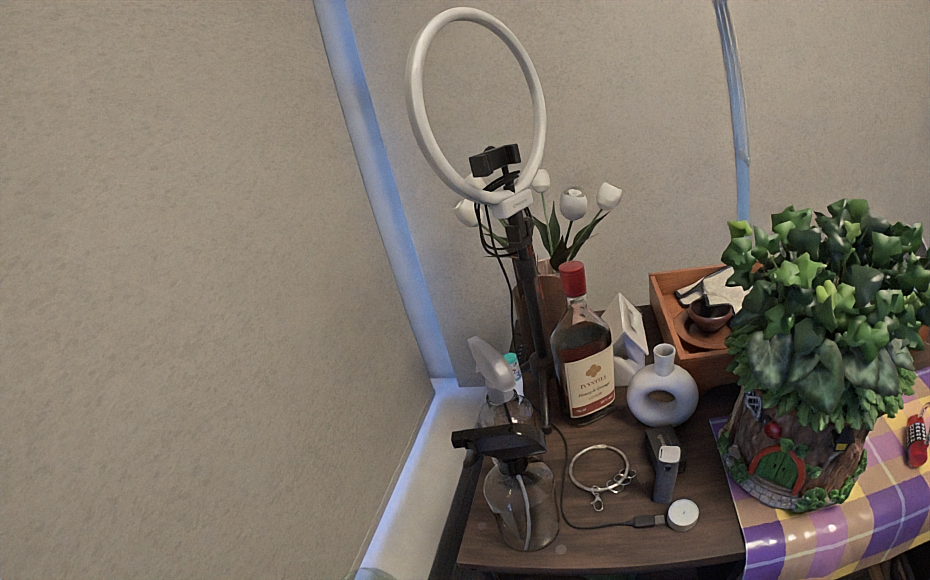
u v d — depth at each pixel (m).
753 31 0.652
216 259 0.542
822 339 0.250
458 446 0.368
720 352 0.513
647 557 0.348
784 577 0.278
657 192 0.887
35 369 0.256
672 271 0.776
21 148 0.248
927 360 0.369
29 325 0.257
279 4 0.697
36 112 0.260
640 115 0.820
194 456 0.440
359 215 0.974
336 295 0.843
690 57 0.728
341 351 0.830
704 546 0.332
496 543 0.425
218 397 0.506
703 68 0.730
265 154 0.666
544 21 0.778
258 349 0.604
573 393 0.544
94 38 0.319
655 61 0.756
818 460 0.288
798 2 0.577
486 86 0.876
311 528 0.622
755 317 0.342
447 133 0.949
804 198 0.778
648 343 0.715
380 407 0.944
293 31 0.748
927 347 0.389
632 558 0.354
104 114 0.355
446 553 0.870
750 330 0.369
